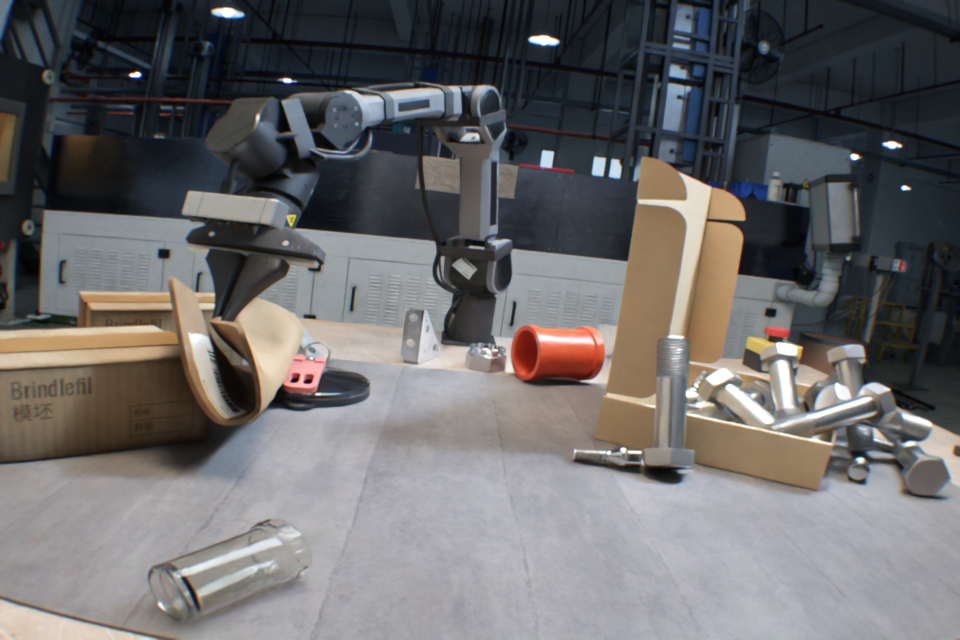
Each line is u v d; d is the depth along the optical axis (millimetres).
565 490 484
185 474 430
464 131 939
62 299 3624
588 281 3778
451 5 9712
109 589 279
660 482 516
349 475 469
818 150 4440
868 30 7403
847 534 430
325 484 448
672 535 419
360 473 475
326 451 511
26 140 3307
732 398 622
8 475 374
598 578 356
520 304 3777
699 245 782
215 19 9435
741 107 14191
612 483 506
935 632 289
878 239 11833
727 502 483
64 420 415
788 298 3745
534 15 9836
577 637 295
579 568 366
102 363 428
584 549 391
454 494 457
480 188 952
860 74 10021
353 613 297
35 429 401
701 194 750
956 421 3530
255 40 8724
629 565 374
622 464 533
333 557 350
